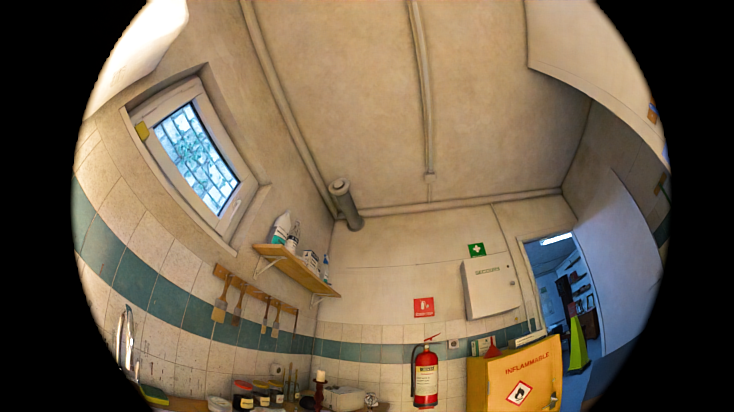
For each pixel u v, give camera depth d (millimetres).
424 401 595
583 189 1037
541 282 3624
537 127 1036
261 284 789
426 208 1733
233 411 225
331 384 855
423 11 628
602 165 713
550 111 897
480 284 1037
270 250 772
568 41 268
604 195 653
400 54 856
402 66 913
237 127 721
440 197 1716
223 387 310
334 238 1768
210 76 495
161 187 335
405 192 1694
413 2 551
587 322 1462
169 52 216
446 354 887
